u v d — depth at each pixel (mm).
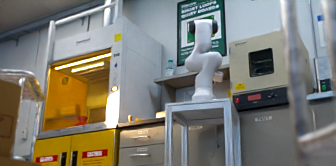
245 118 2458
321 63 2459
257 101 2552
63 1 4575
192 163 2552
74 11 4688
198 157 2543
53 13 4839
